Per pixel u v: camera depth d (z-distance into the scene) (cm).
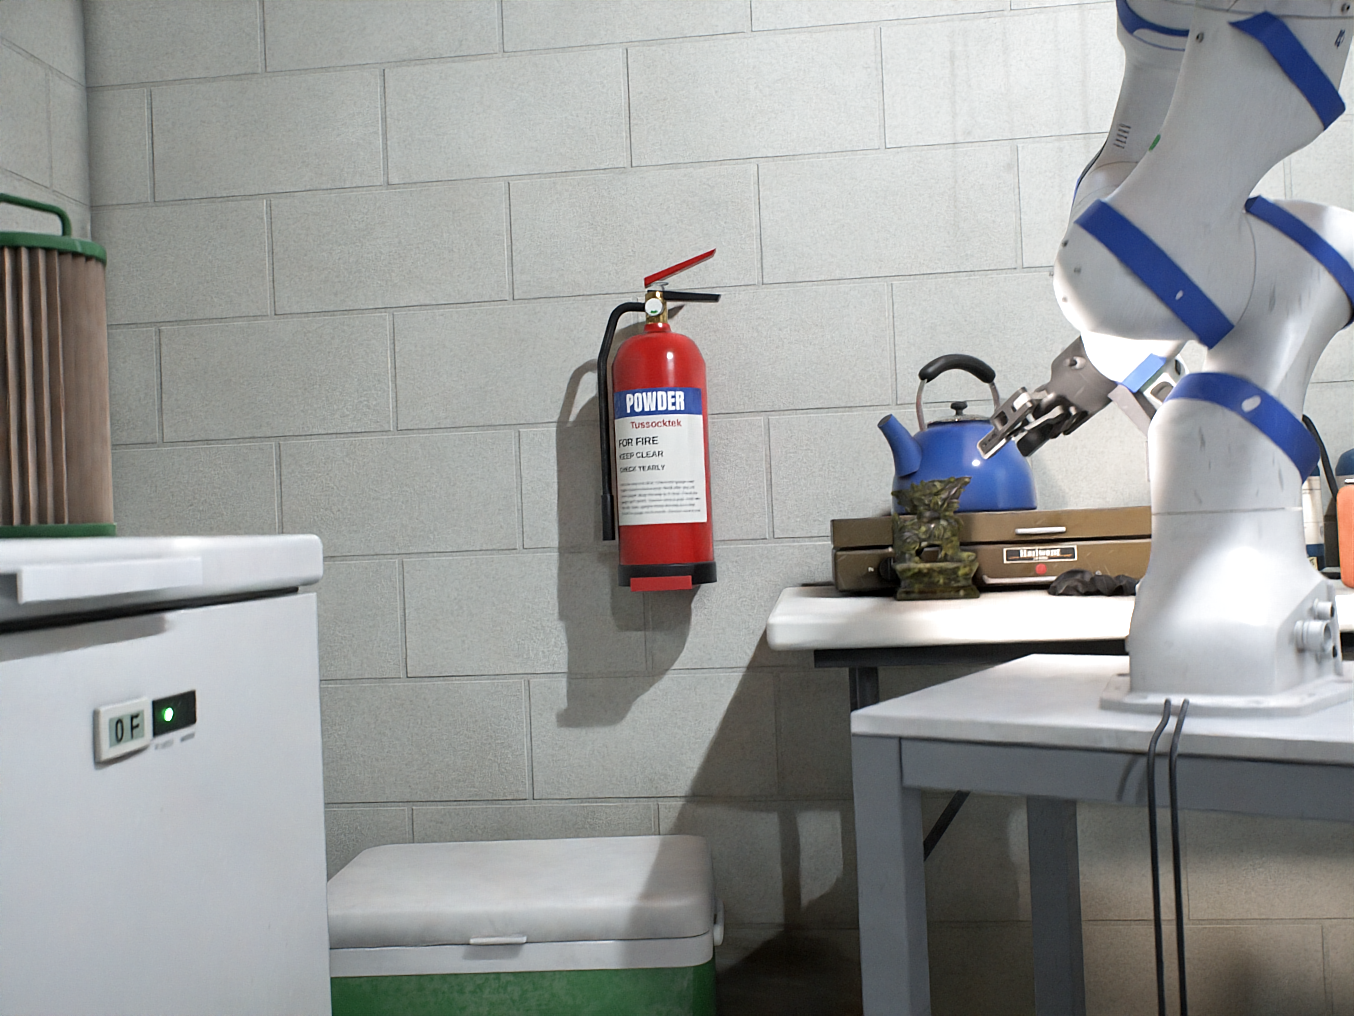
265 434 209.3
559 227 204.4
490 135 205.8
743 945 199.8
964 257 197.4
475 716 205.0
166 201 211.7
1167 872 193.1
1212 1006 192.1
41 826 88.5
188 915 108.1
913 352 198.1
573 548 203.6
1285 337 95.5
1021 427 136.8
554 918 157.5
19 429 101.3
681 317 202.1
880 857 94.2
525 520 204.5
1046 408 134.6
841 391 199.2
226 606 117.5
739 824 200.2
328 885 169.1
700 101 202.2
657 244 202.7
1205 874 192.5
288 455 208.9
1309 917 190.8
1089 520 159.0
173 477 211.0
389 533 206.9
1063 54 196.2
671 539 185.0
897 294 198.5
